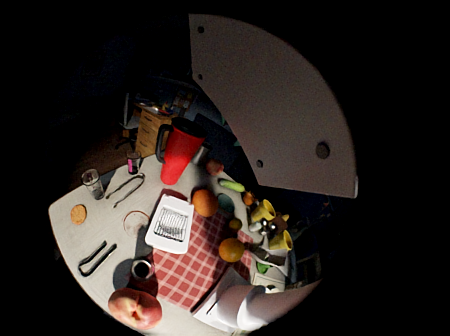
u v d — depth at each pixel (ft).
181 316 0.224
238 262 0.725
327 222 1.916
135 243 0.540
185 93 3.789
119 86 5.195
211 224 0.965
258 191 3.653
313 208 2.559
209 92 0.232
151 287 0.352
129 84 5.099
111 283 0.237
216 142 3.802
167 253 0.594
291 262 0.841
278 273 0.669
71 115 1.851
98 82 3.236
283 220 1.152
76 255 0.199
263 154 0.177
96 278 0.194
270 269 0.716
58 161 1.585
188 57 2.720
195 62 0.171
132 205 0.733
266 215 1.091
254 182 3.622
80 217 0.385
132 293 0.204
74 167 2.125
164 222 0.674
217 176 1.708
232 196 1.494
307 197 2.705
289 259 0.887
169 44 2.438
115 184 0.766
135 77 4.541
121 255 0.424
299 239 2.342
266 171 0.191
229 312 0.208
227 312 0.215
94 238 0.382
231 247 0.638
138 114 4.646
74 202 0.413
